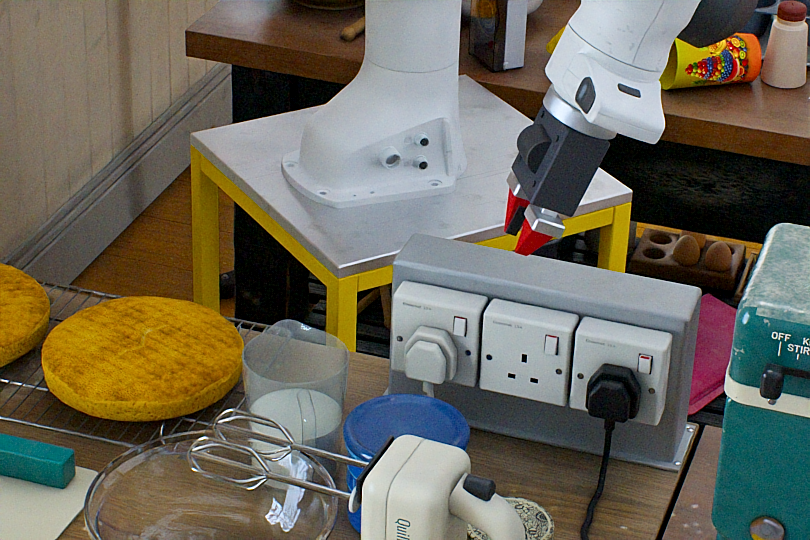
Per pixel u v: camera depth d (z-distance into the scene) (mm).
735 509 1562
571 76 1628
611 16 1613
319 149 2337
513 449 1943
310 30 2821
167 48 4337
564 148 1655
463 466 1605
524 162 1706
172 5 4321
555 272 1915
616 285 1899
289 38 2792
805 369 1487
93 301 2148
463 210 2326
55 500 1832
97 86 4039
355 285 2221
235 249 2980
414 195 2345
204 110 4554
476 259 1930
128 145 4225
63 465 1834
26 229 3854
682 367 1879
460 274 1907
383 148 2327
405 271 1922
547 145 1670
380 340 3038
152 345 1967
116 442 1885
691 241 3219
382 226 2282
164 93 4366
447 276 1910
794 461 1527
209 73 4571
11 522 1800
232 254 4186
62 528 1796
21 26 3686
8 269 2092
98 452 1906
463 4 2827
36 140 3826
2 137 3694
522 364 1890
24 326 1999
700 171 2716
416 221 2297
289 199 2329
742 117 2636
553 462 1927
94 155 4085
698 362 3005
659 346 1839
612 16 1613
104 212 4138
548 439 1954
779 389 1471
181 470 1887
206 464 1897
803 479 1531
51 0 3780
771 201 2704
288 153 2414
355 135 2318
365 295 3145
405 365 1911
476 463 1920
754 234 2734
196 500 1847
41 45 3775
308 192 2333
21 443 1856
